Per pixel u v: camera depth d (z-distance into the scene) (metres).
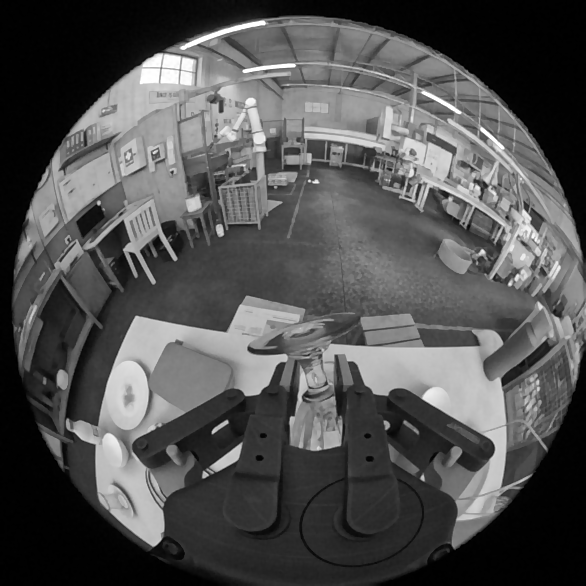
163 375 0.307
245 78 1.158
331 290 1.579
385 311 1.452
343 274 1.712
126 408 0.281
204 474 0.235
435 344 1.247
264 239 2.064
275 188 3.417
